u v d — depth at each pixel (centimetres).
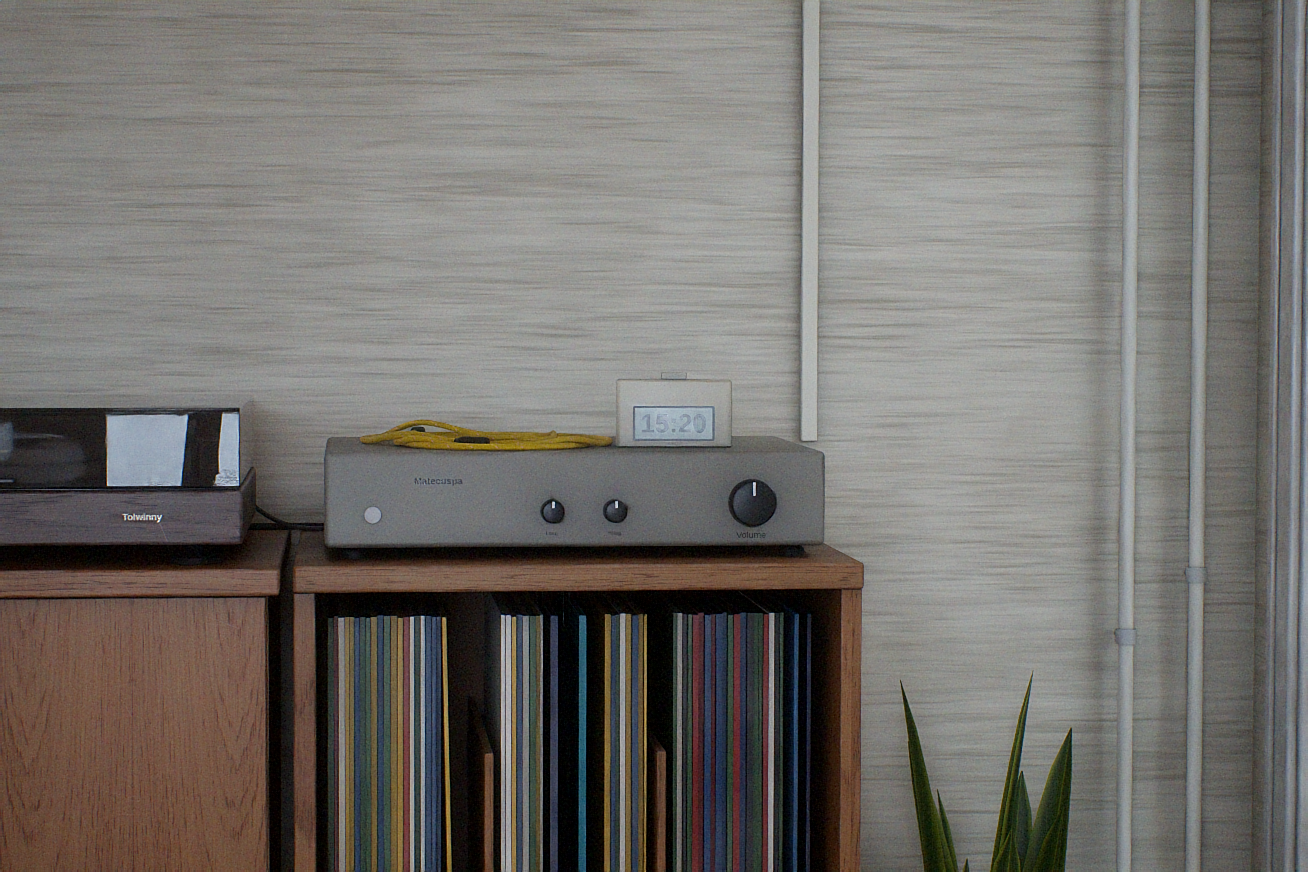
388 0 277.6
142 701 234.6
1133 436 283.0
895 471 284.8
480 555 246.7
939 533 285.6
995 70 284.0
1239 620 289.2
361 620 244.7
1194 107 282.6
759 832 248.9
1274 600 278.7
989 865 287.7
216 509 235.0
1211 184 286.8
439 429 280.0
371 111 277.9
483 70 278.8
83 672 234.0
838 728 243.4
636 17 280.1
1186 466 287.9
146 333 276.7
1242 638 289.3
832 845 246.5
